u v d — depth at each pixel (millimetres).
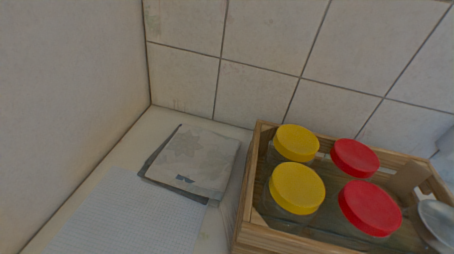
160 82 477
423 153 440
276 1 336
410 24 317
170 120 490
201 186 362
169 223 322
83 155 341
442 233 246
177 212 336
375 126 427
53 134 277
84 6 274
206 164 397
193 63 431
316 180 277
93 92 327
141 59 434
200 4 362
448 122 391
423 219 255
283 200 251
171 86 477
